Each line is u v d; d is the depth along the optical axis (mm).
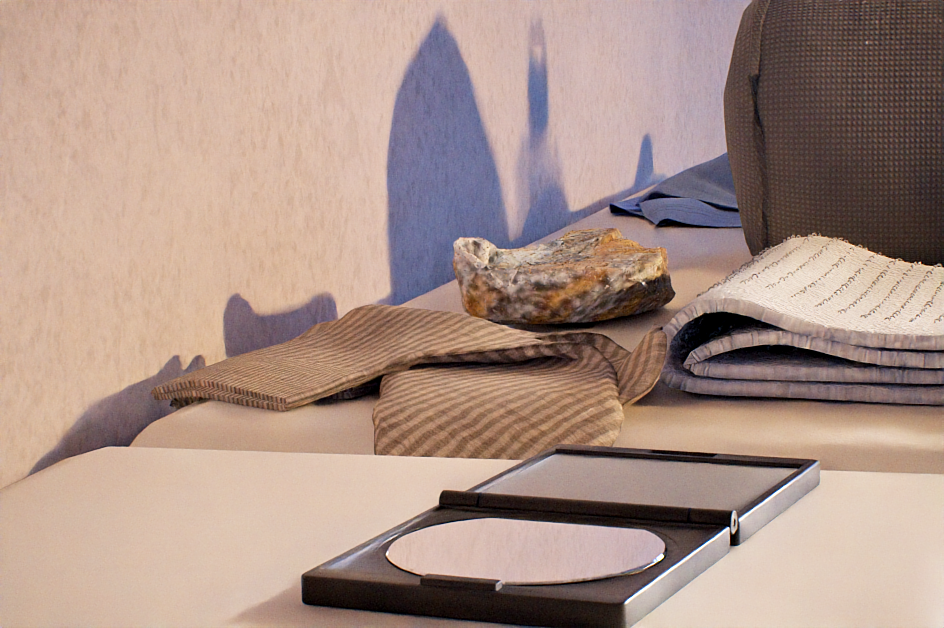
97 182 848
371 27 1153
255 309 1006
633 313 993
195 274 939
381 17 1169
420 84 1236
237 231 983
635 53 1779
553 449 692
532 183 1475
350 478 692
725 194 1401
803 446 743
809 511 638
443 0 1274
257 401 809
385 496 667
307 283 1069
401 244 1208
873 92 1106
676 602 549
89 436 845
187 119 928
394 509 651
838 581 564
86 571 589
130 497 673
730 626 527
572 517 606
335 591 548
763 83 1120
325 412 799
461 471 699
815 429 752
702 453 683
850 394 793
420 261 1242
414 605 541
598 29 1652
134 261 881
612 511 605
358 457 723
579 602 524
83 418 840
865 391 792
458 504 622
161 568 591
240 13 982
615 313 980
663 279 1002
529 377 807
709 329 904
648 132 1834
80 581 580
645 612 535
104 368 857
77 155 831
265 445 782
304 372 829
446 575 542
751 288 830
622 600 524
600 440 752
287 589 568
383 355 839
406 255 1217
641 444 754
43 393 808
